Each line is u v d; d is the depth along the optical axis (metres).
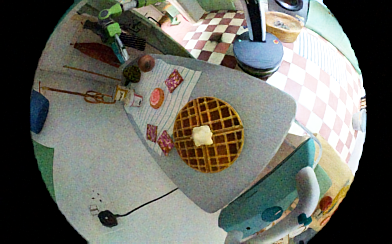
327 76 0.408
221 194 0.189
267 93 0.165
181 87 0.276
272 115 0.158
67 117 0.212
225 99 0.210
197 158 0.213
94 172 0.177
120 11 0.181
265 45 0.653
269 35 0.620
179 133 0.251
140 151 0.422
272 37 0.606
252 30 0.578
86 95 0.379
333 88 0.362
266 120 0.163
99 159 0.234
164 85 0.318
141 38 0.914
